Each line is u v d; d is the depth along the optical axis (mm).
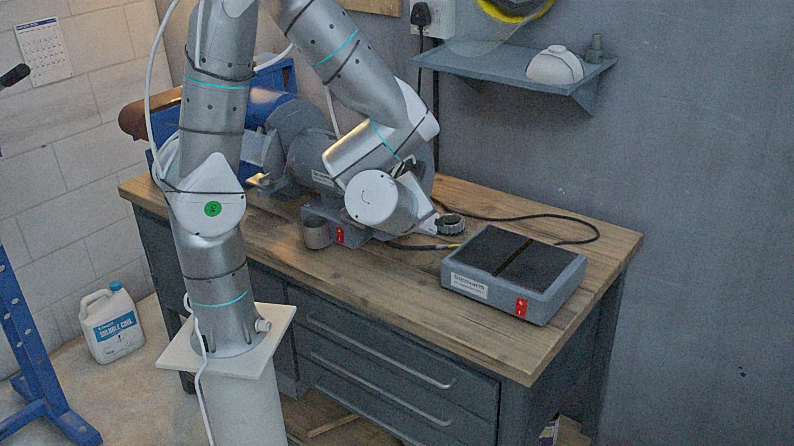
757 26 1301
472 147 1865
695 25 1370
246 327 1321
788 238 1441
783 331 1540
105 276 2662
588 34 1517
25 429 2232
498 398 1361
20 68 1419
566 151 1686
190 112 1038
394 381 1500
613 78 1526
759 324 1569
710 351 1682
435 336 1332
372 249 1588
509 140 1778
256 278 1682
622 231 1620
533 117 1702
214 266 1220
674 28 1397
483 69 1481
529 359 1240
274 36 2168
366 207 1132
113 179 2564
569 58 1380
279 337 1363
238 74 1026
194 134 1048
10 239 2309
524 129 1734
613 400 1953
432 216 1358
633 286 1738
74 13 2259
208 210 1090
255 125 1925
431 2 1687
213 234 1116
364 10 1869
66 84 2308
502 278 1333
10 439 2197
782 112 1340
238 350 1316
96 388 2389
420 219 1257
